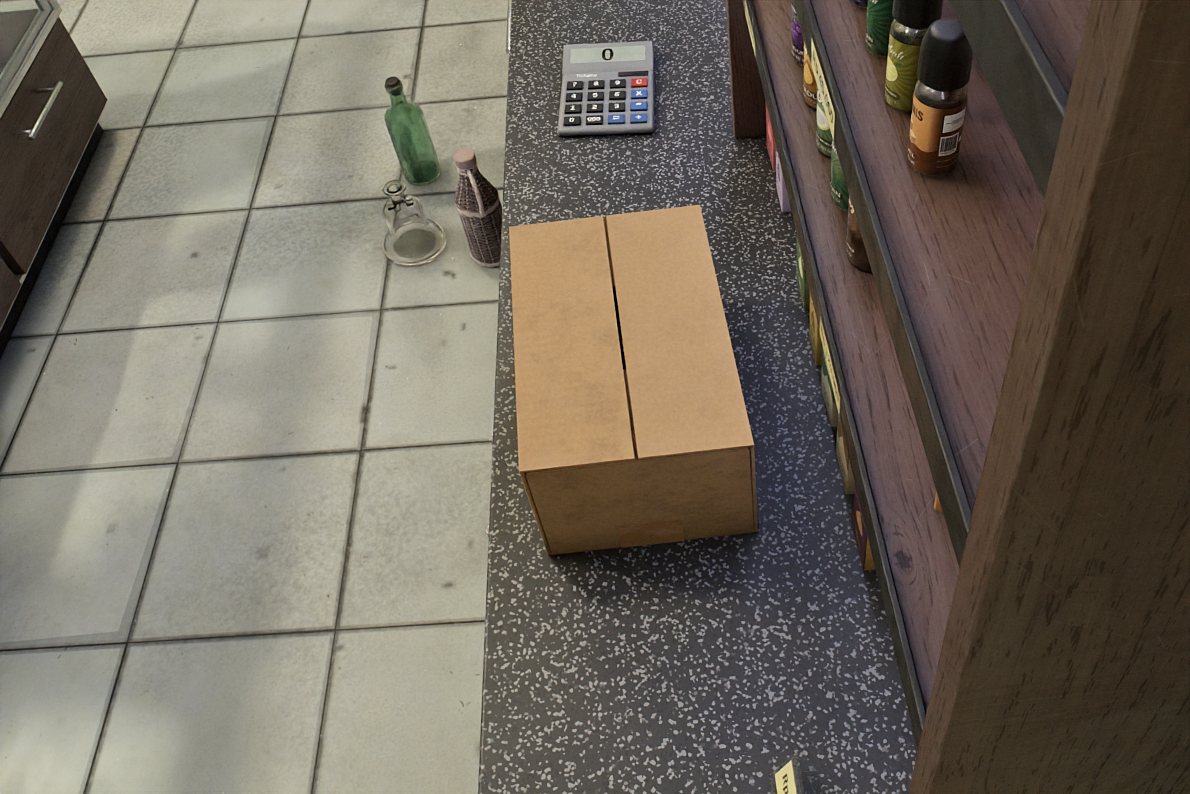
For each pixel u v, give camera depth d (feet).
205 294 7.264
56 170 7.602
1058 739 1.450
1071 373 0.860
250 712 5.229
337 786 4.950
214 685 5.340
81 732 5.234
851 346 2.281
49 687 5.410
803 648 2.708
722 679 2.672
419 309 6.993
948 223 1.635
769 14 3.168
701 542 2.938
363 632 5.466
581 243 3.179
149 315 7.172
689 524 2.888
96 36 9.682
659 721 2.614
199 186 8.070
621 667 2.716
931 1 1.662
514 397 3.341
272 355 6.828
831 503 2.986
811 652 2.699
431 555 5.737
